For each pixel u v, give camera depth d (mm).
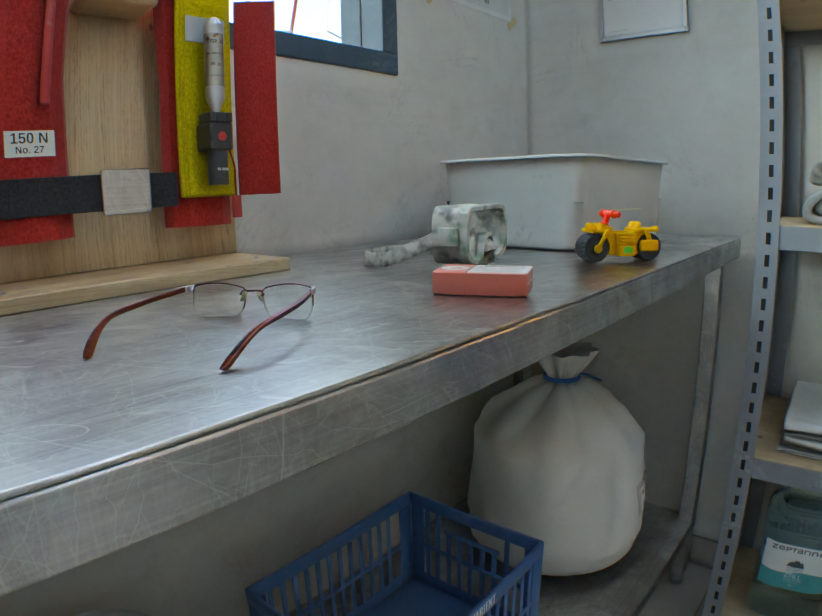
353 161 1099
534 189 941
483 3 1358
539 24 1494
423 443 1363
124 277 640
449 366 391
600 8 1360
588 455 1073
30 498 195
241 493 272
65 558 206
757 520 1281
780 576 1013
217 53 690
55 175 607
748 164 1204
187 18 686
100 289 595
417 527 1107
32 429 246
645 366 1456
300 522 1091
